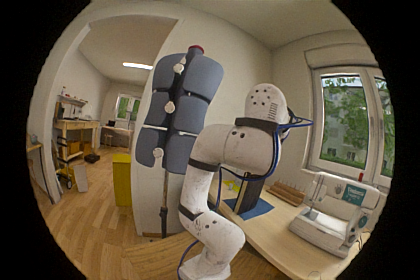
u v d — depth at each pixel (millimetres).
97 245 312
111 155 2498
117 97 3147
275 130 144
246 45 937
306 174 688
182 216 226
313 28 391
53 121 567
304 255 161
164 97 389
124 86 3190
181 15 611
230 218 451
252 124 164
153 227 788
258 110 161
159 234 805
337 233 129
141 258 198
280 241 277
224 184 851
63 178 599
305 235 250
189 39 708
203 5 586
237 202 492
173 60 378
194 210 230
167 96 389
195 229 198
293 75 857
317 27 337
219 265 157
